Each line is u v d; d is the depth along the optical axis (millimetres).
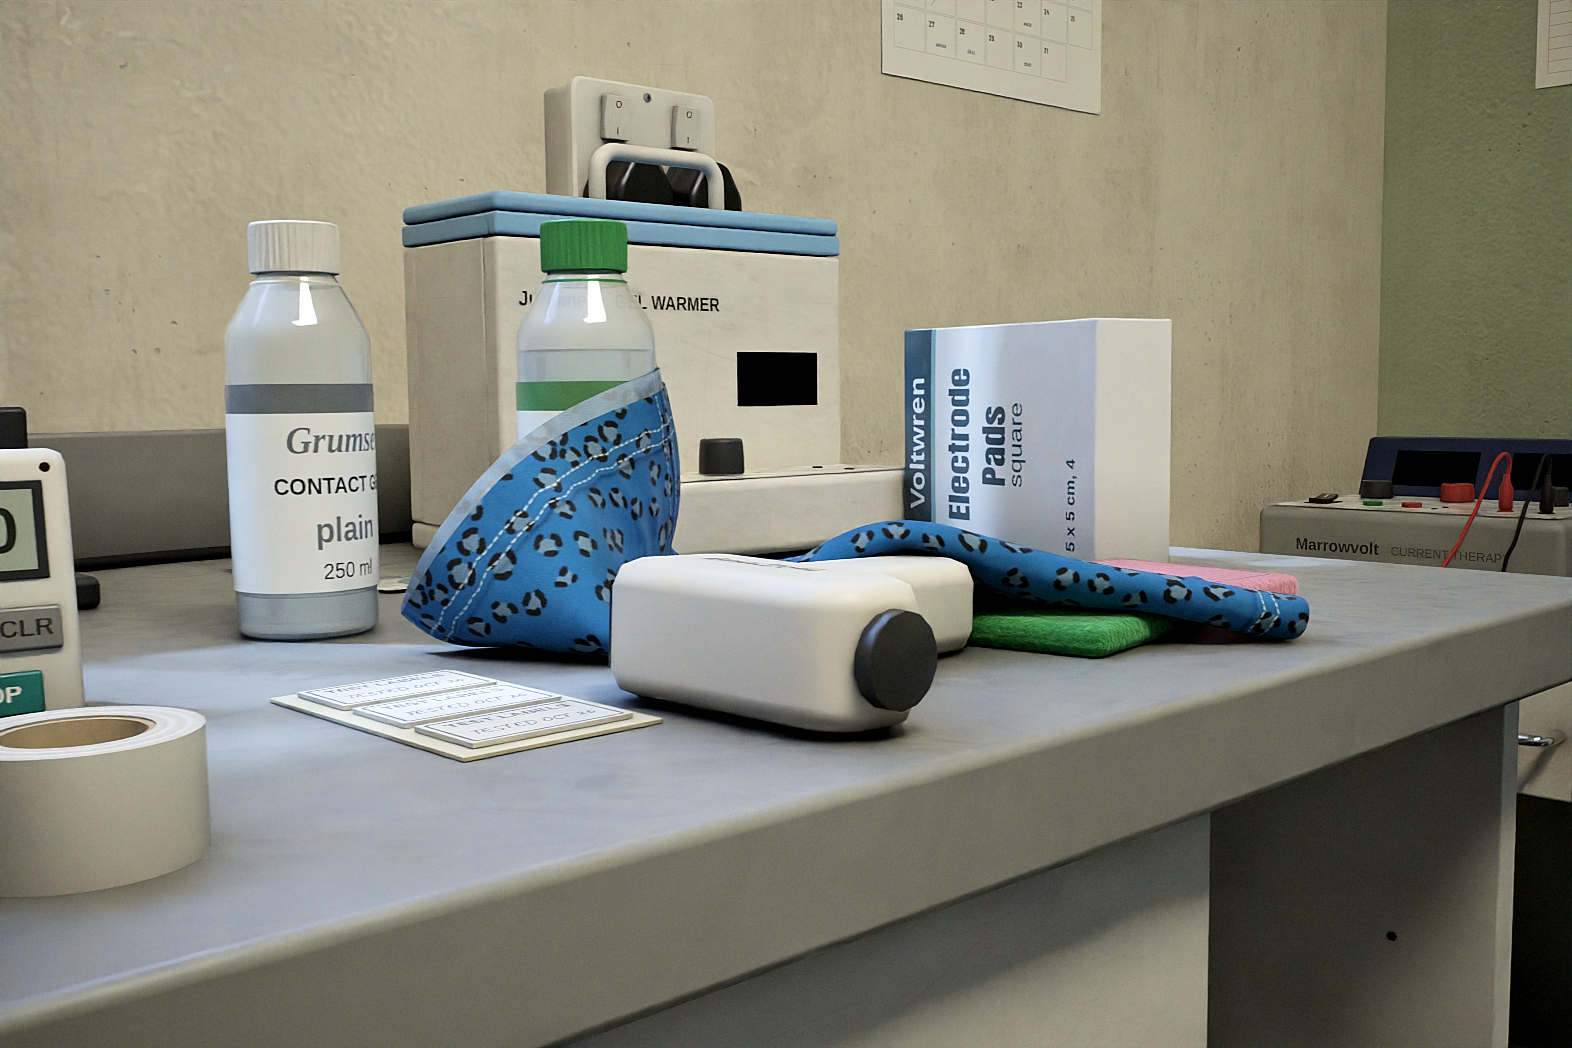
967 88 1323
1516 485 1599
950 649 514
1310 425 1770
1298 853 793
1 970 244
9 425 689
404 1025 274
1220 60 1595
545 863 297
